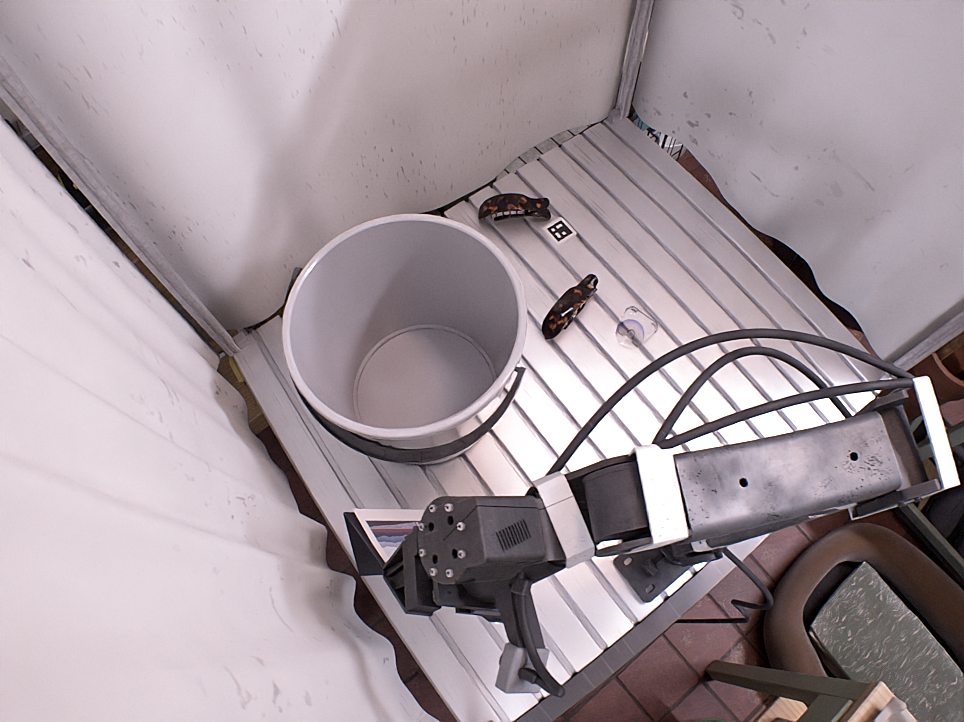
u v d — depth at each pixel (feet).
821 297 5.322
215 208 2.345
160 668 0.771
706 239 3.231
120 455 1.127
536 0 2.562
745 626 4.566
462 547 1.275
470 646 2.443
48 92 1.592
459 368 2.948
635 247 3.220
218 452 1.925
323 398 2.285
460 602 1.563
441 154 3.010
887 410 1.355
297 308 2.261
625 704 4.374
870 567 4.384
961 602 4.042
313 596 1.960
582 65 3.154
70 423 0.974
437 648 2.443
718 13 2.679
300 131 2.359
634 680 4.447
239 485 1.751
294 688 1.191
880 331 2.836
